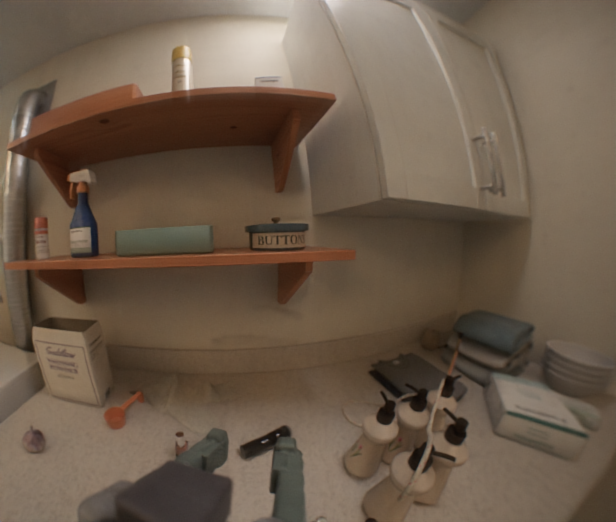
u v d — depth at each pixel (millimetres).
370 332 570
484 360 220
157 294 627
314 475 223
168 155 590
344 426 316
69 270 573
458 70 181
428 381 307
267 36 513
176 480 51
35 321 692
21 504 132
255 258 342
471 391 213
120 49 568
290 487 68
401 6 185
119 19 494
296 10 333
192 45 545
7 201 546
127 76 577
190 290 616
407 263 537
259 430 367
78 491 196
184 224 602
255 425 384
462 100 194
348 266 564
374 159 269
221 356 603
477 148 203
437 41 179
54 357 428
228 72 546
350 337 569
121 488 56
